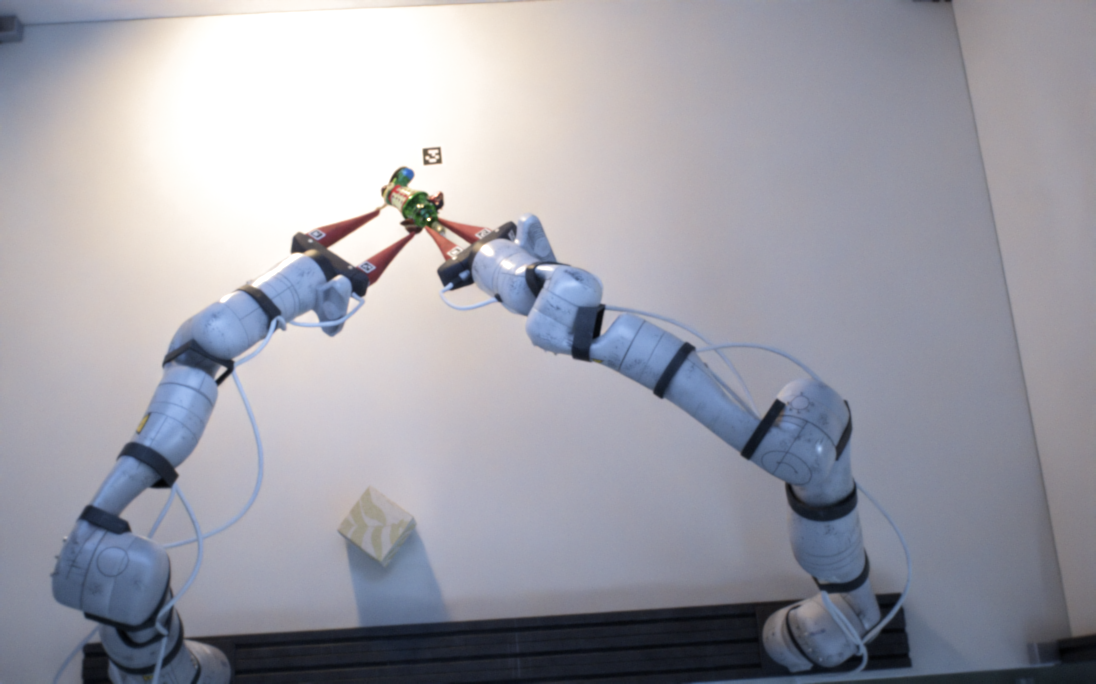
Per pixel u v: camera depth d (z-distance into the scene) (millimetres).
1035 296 2091
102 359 2124
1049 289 2037
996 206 2231
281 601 2006
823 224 2234
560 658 1950
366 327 2153
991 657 2005
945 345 2169
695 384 1387
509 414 2111
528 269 1471
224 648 1936
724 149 2276
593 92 2306
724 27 2356
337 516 2050
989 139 2245
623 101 2301
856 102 2313
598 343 1413
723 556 2046
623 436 2104
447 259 1630
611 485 2078
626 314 1424
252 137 2260
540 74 2315
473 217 2222
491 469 2081
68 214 2205
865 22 2367
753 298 2187
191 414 1379
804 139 2286
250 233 2202
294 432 2092
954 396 2140
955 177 2270
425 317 2161
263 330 1481
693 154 2271
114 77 2292
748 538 2056
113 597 1245
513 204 2232
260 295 1489
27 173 2228
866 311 2185
